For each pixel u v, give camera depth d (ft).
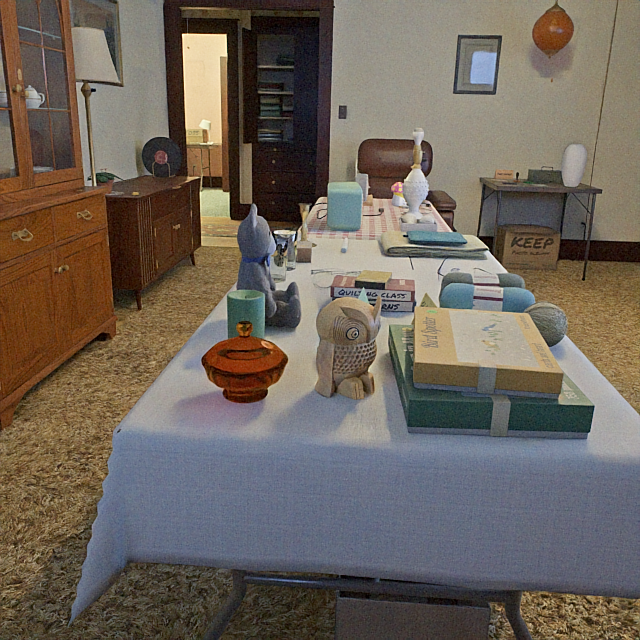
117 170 14.640
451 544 2.796
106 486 2.838
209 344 3.885
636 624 5.004
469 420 2.798
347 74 17.478
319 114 17.790
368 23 17.053
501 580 2.820
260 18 22.015
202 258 17.576
